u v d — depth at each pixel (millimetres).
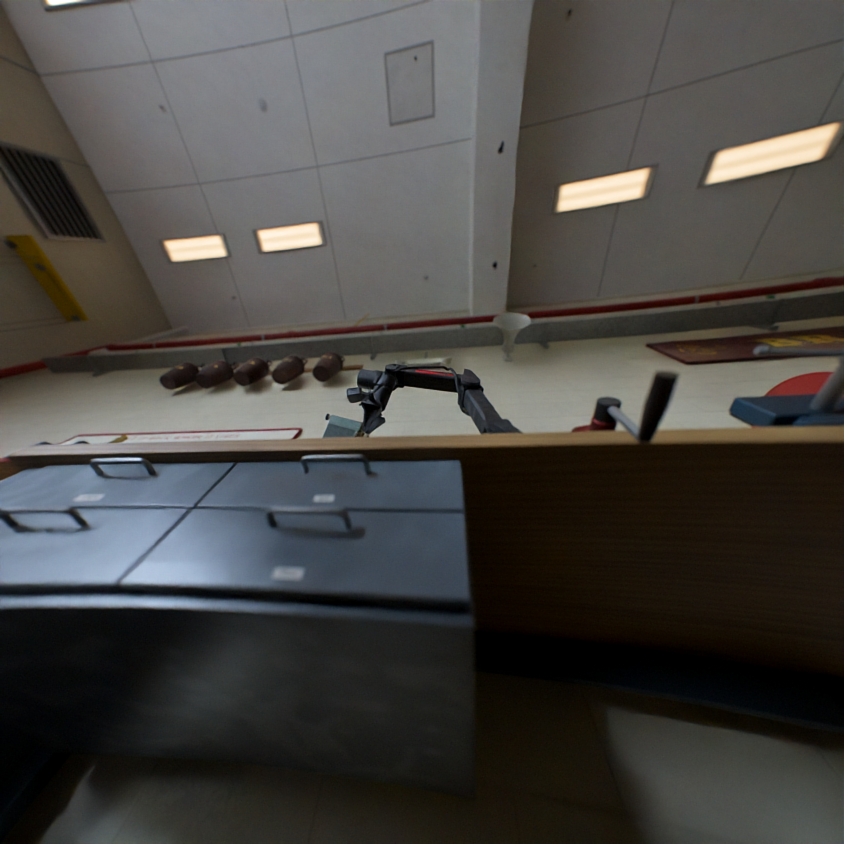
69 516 549
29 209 4506
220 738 625
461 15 4008
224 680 492
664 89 4123
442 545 413
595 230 4830
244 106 4637
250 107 4632
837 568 599
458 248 5150
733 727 743
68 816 739
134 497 576
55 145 4900
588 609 753
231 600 395
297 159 4835
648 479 554
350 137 4634
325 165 4824
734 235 4721
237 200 5200
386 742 539
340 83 4391
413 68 4234
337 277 5596
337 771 643
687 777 686
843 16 3813
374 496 511
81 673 526
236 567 415
